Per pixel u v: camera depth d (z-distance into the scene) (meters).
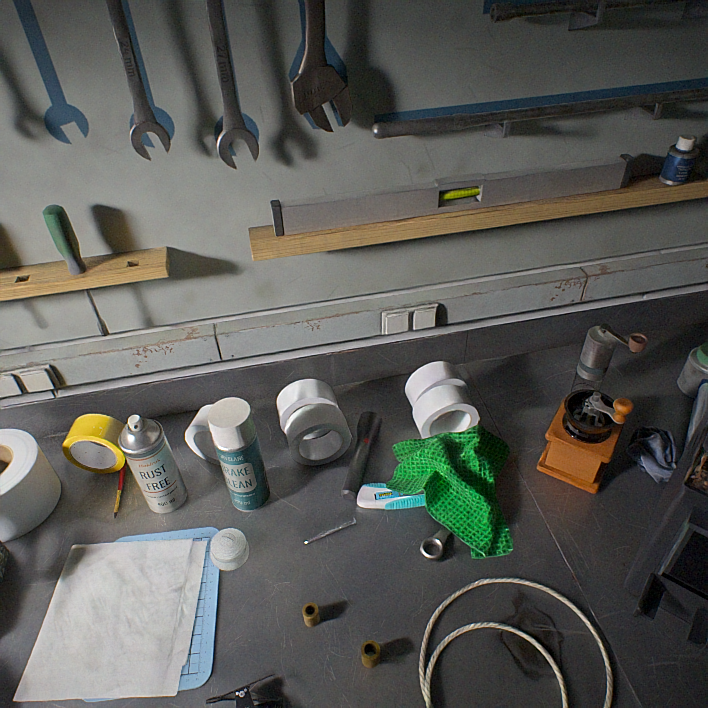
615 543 0.898
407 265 1.042
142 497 0.991
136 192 0.854
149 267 0.874
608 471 0.998
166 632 0.812
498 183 0.925
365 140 0.875
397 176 0.924
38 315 0.953
